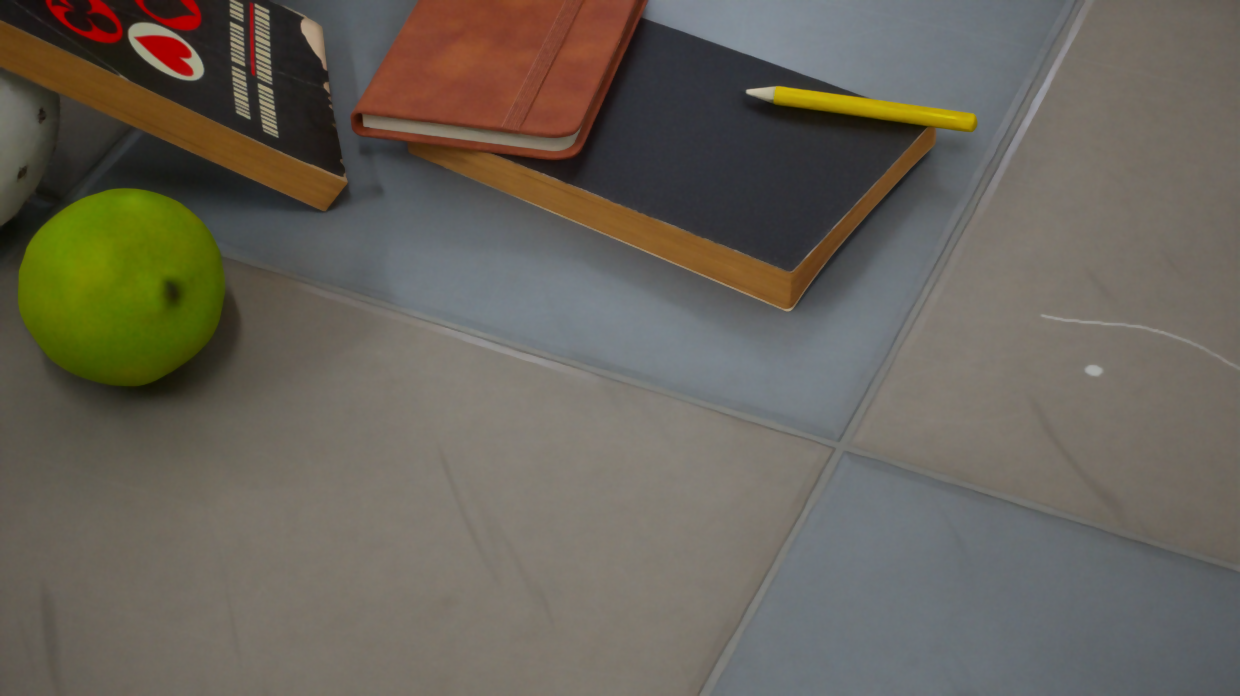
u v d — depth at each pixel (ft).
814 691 2.106
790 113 2.675
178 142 2.525
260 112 2.609
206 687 2.122
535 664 2.138
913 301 2.500
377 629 2.173
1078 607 2.171
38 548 2.256
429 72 2.685
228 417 2.390
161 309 2.286
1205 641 2.134
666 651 2.146
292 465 2.337
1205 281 2.515
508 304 2.511
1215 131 2.716
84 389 2.426
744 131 2.649
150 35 2.580
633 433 2.361
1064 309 2.485
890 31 2.877
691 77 2.735
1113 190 2.635
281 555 2.245
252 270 2.564
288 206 2.646
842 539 2.245
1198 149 2.690
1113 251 2.555
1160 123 2.729
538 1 2.796
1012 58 2.831
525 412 2.387
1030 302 2.495
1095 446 2.330
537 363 2.441
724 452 2.337
